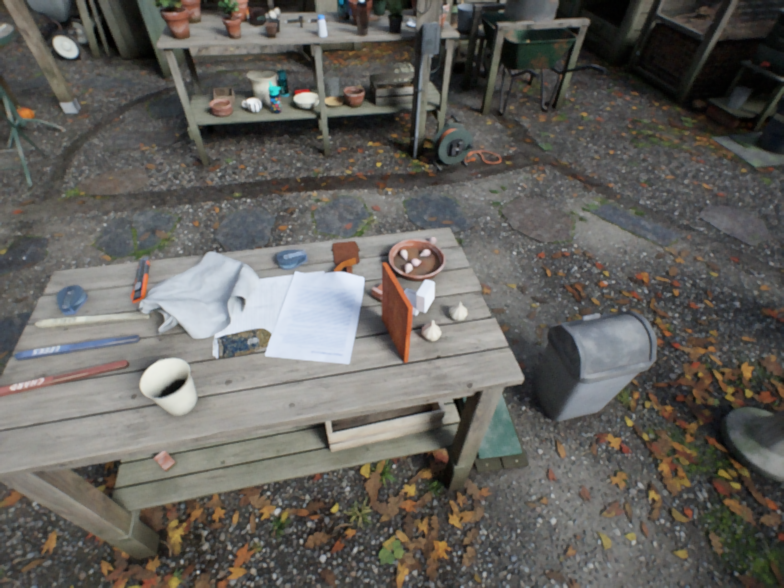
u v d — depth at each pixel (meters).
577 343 1.517
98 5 4.575
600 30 4.890
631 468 1.719
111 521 1.227
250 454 1.456
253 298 1.184
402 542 1.520
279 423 0.946
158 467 1.422
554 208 2.908
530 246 2.635
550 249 2.625
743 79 4.067
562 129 3.710
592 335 1.545
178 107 3.823
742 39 3.821
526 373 2.008
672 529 1.573
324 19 3.015
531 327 2.197
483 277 2.442
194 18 2.860
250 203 2.874
